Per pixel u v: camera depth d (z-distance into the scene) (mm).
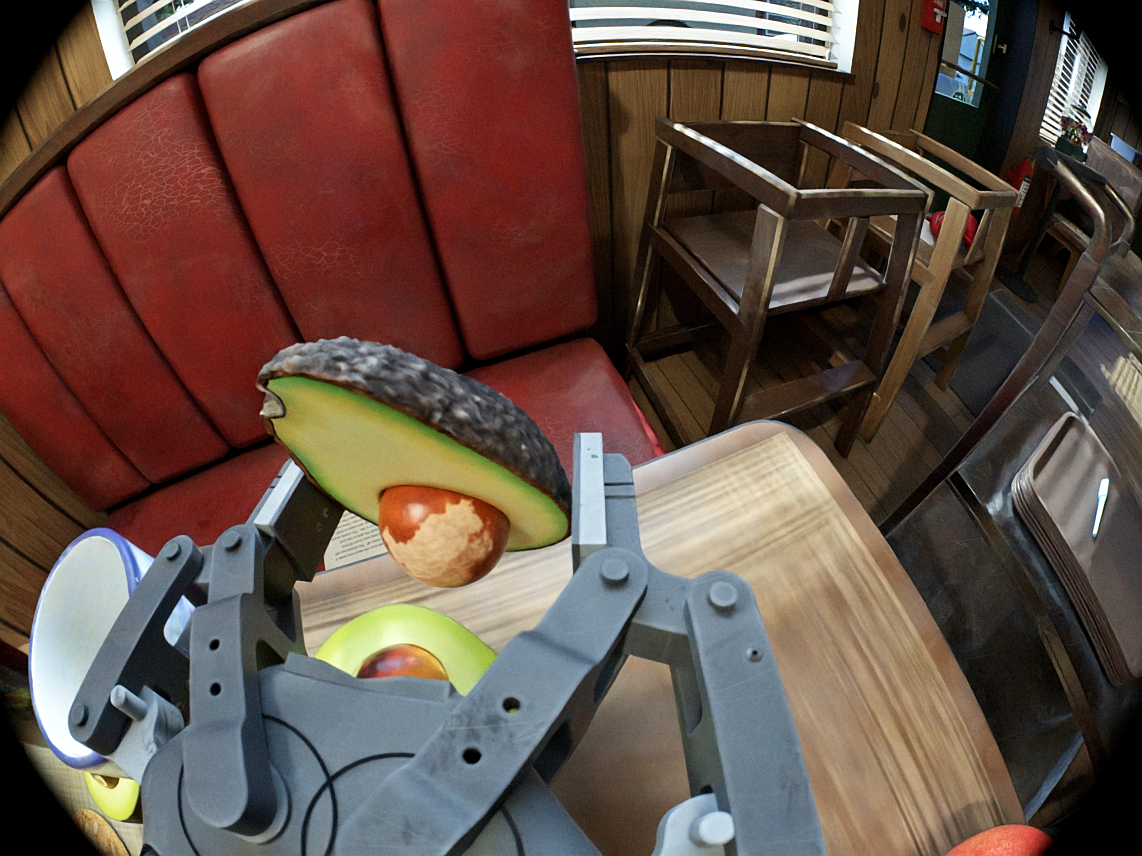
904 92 843
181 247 386
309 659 60
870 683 149
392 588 199
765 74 754
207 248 406
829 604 177
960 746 115
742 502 216
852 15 652
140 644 53
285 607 86
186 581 71
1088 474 377
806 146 760
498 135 468
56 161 216
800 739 140
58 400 386
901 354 901
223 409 558
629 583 73
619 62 673
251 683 51
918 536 736
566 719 59
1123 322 175
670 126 672
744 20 675
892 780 117
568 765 146
